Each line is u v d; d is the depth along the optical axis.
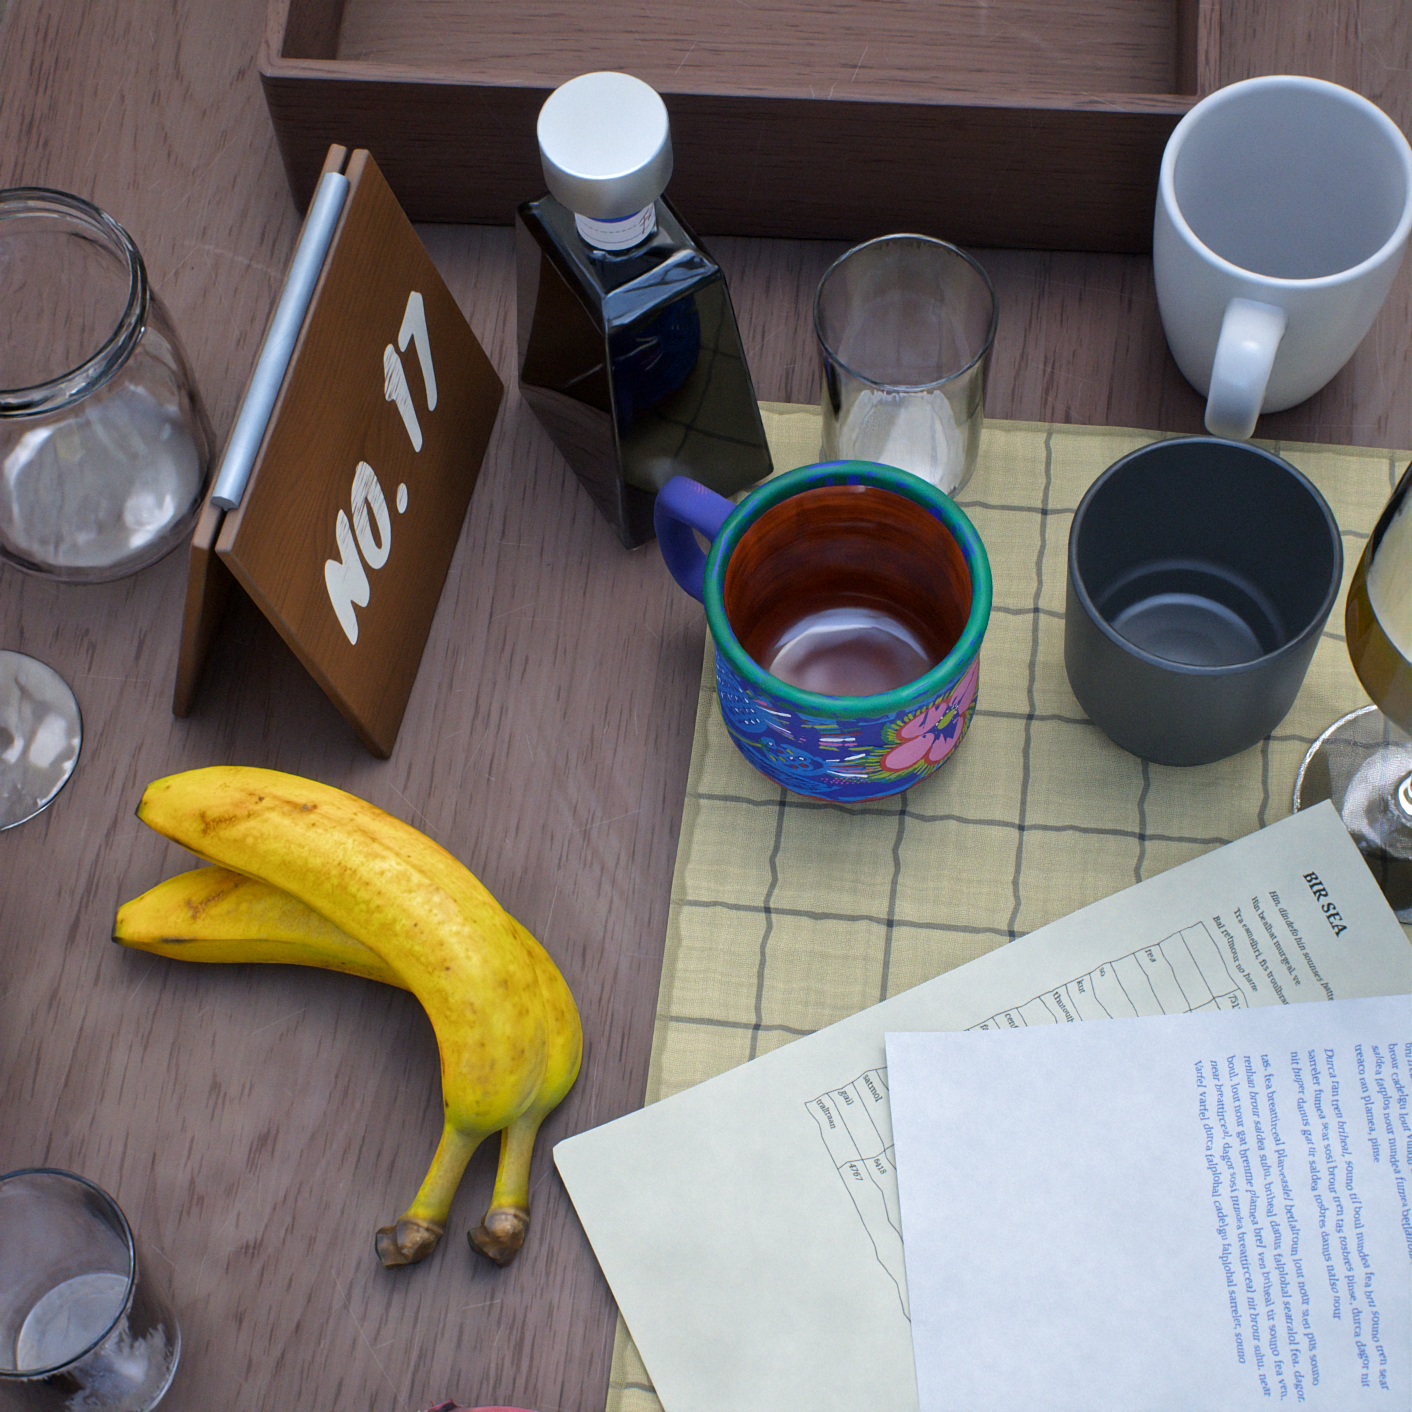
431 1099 0.991
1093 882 1.012
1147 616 1.048
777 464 1.088
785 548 1.012
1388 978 0.994
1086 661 0.986
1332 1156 0.969
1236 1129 0.974
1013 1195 0.967
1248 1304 0.949
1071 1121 0.976
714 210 1.118
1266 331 0.995
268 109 1.166
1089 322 1.111
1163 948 0.999
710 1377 0.945
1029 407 1.097
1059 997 0.995
